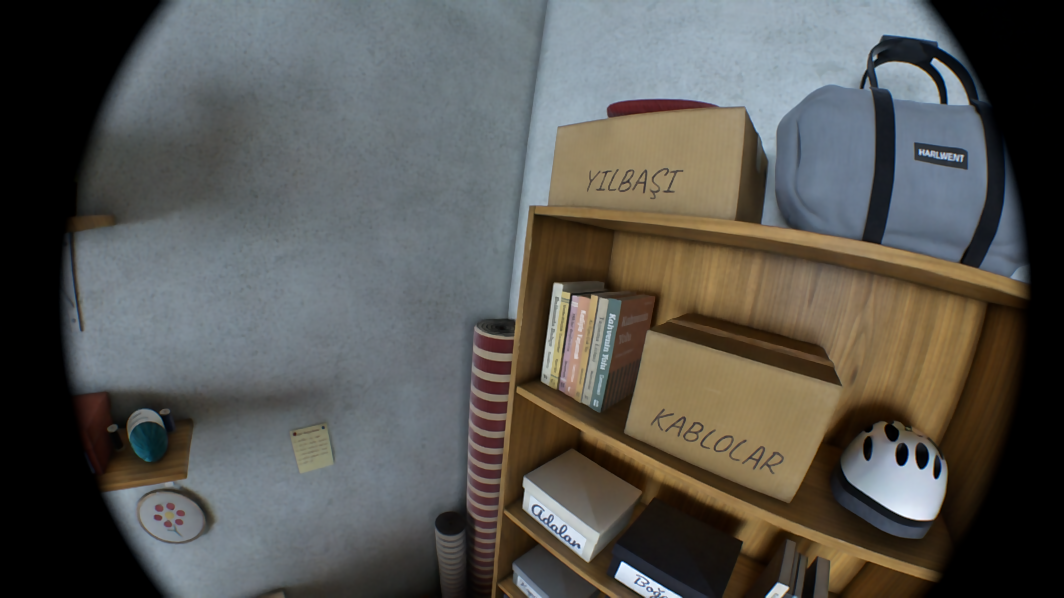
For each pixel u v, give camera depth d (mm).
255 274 562
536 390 670
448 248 929
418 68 712
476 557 1137
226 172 467
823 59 451
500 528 773
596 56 835
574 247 726
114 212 302
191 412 475
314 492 733
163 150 354
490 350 940
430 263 896
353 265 733
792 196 372
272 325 609
